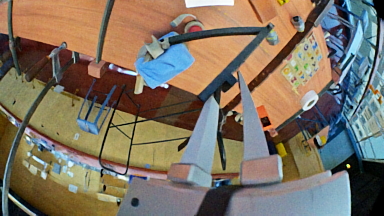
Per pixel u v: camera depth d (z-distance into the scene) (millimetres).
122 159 1715
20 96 856
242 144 3590
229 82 91
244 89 90
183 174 61
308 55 363
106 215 2112
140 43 362
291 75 460
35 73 170
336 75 402
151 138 2245
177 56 297
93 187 2463
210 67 451
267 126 551
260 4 237
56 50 248
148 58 277
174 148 2364
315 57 360
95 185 2541
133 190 62
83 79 1585
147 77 333
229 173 2476
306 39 305
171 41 134
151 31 336
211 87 98
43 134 992
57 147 1218
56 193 1538
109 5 225
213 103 110
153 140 2241
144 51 329
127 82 1745
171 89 1910
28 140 1449
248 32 114
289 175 3799
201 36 127
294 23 255
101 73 389
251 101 76
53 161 2042
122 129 2035
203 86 522
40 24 171
